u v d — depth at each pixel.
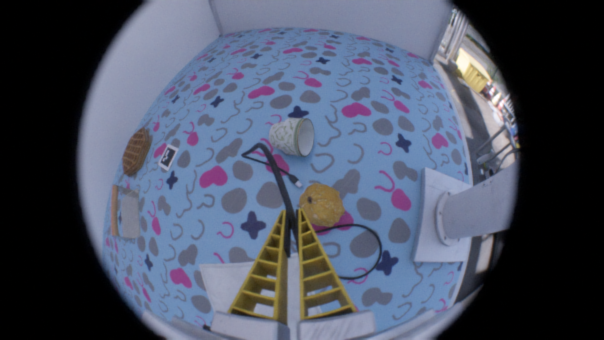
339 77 0.407
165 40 0.391
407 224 0.237
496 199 0.078
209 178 0.308
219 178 0.306
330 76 0.411
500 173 0.081
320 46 0.501
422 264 0.197
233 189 0.294
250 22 0.628
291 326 0.175
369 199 0.266
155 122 0.422
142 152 0.341
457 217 0.162
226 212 0.276
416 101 0.360
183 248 0.245
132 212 0.278
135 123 0.425
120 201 0.298
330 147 0.315
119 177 0.341
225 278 0.220
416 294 0.170
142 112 0.448
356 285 0.204
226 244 0.250
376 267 0.214
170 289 0.197
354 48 0.490
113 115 0.290
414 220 0.238
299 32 0.584
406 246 0.220
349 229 0.249
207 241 0.253
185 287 0.205
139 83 0.374
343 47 0.494
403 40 0.470
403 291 0.181
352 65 0.434
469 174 0.255
